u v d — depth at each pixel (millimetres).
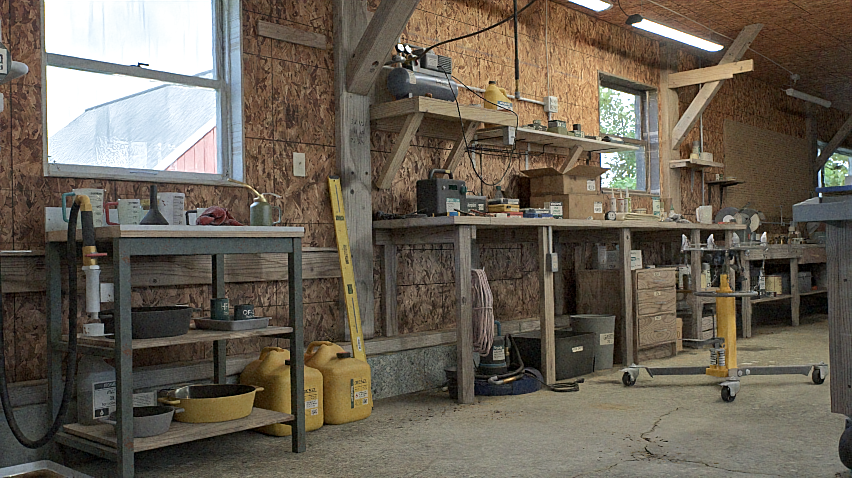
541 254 4619
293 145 4046
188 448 3244
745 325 6779
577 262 5668
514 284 5366
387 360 4324
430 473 2794
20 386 2988
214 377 3518
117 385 2624
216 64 3886
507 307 5304
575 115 5967
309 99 4128
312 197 4127
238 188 3802
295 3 4077
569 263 5859
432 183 4374
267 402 3435
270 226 3035
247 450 3188
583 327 5151
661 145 6959
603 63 6280
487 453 3054
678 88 7226
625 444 3147
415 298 4666
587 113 6090
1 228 3029
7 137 3053
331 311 4201
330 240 4208
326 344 3788
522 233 4772
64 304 3194
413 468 2864
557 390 4353
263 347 3883
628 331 5294
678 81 6881
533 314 5516
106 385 3035
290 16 4052
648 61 6823
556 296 5655
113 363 3335
